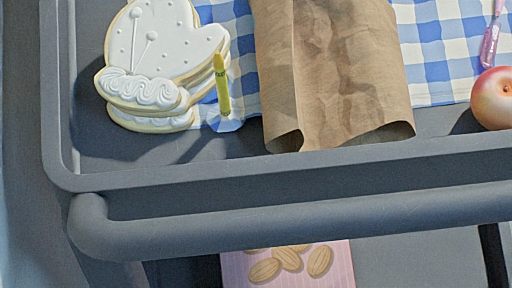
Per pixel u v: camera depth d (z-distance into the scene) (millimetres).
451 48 950
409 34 957
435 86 936
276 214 818
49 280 1084
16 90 1024
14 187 973
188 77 917
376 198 822
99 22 976
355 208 817
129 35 928
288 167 863
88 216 835
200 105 938
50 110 892
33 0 1154
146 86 911
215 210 910
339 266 1440
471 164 882
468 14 963
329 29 943
